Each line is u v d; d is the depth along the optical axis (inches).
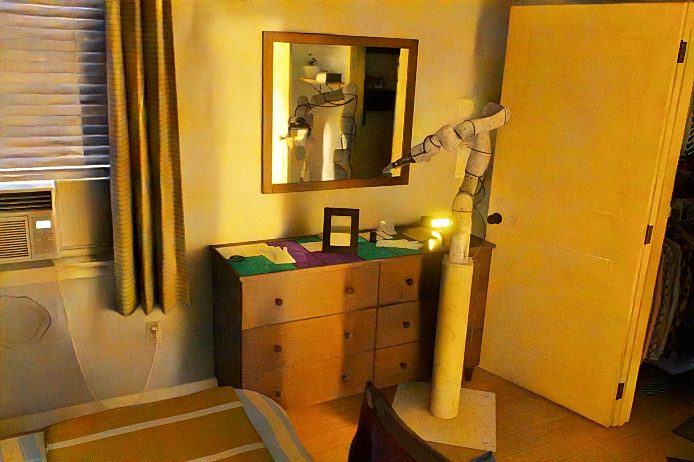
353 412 125.18
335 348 118.34
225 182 119.45
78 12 102.22
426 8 129.39
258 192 123.08
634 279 114.54
